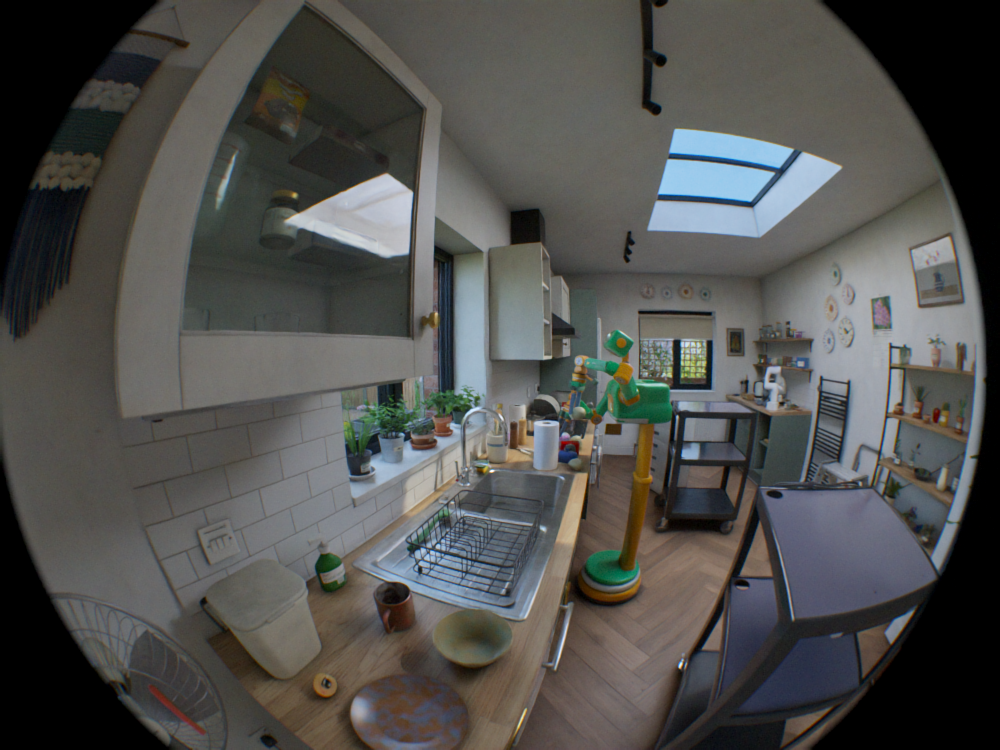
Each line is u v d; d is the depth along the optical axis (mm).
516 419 2035
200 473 397
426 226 597
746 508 2137
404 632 490
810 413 2088
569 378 3204
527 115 1127
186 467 369
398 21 525
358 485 903
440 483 1321
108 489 193
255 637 257
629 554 1522
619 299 4121
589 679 894
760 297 3321
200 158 163
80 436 152
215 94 140
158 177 125
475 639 480
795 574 314
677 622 1133
